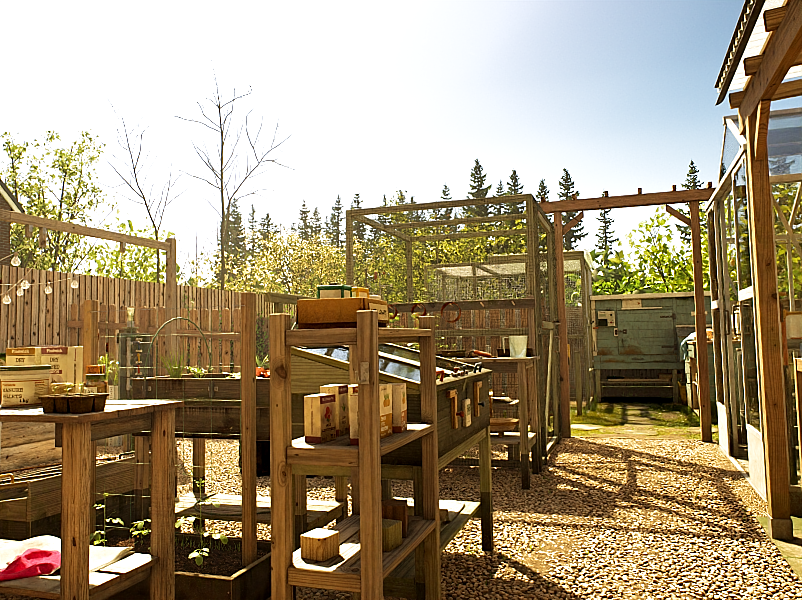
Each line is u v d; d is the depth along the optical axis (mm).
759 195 3103
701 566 2678
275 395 1599
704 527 3186
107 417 1918
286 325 1619
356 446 1575
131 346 5813
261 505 3074
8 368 2114
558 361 6068
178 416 2934
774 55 2619
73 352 2326
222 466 5038
